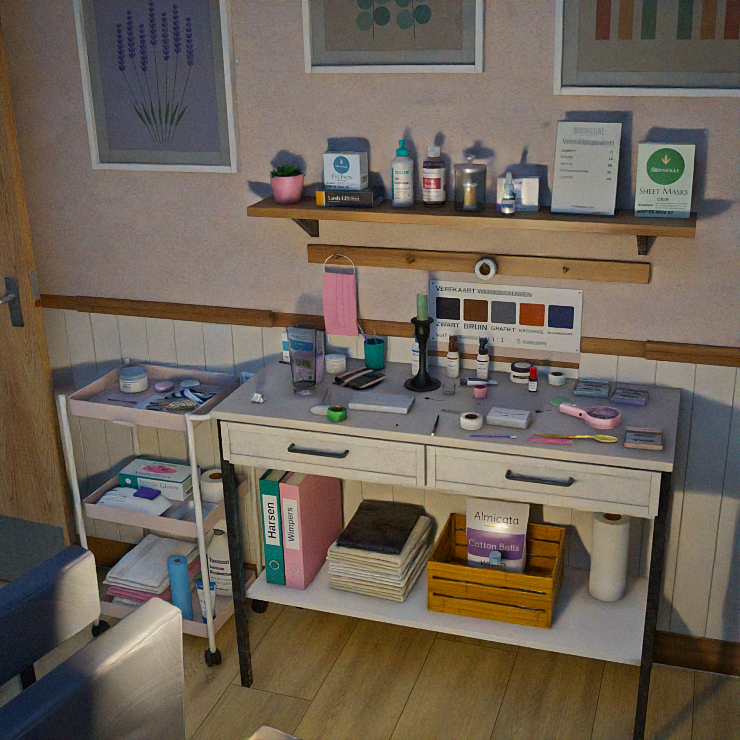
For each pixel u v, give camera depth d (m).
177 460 3.054
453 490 2.282
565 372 2.546
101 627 2.913
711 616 2.652
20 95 2.788
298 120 2.546
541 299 2.495
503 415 2.267
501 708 2.603
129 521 2.726
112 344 2.981
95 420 3.105
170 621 1.420
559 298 2.479
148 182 2.752
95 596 1.343
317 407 2.389
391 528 2.632
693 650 2.701
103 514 2.753
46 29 2.689
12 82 2.782
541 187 2.405
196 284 2.816
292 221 2.651
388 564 2.529
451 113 2.413
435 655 2.824
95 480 3.192
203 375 2.830
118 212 2.817
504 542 2.583
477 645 2.863
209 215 2.726
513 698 2.639
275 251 2.699
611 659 2.338
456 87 2.387
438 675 2.739
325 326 2.675
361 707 2.622
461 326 2.591
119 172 2.771
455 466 2.242
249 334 2.812
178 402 2.611
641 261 2.388
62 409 2.655
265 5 2.468
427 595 2.515
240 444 2.414
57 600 1.278
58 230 2.906
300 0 2.435
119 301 2.896
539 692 2.659
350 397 2.457
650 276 2.394
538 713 2.580
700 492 2.540
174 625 1.431
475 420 2.243
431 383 2.498
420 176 2.493
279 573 2.645
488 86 2.361
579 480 2.155
